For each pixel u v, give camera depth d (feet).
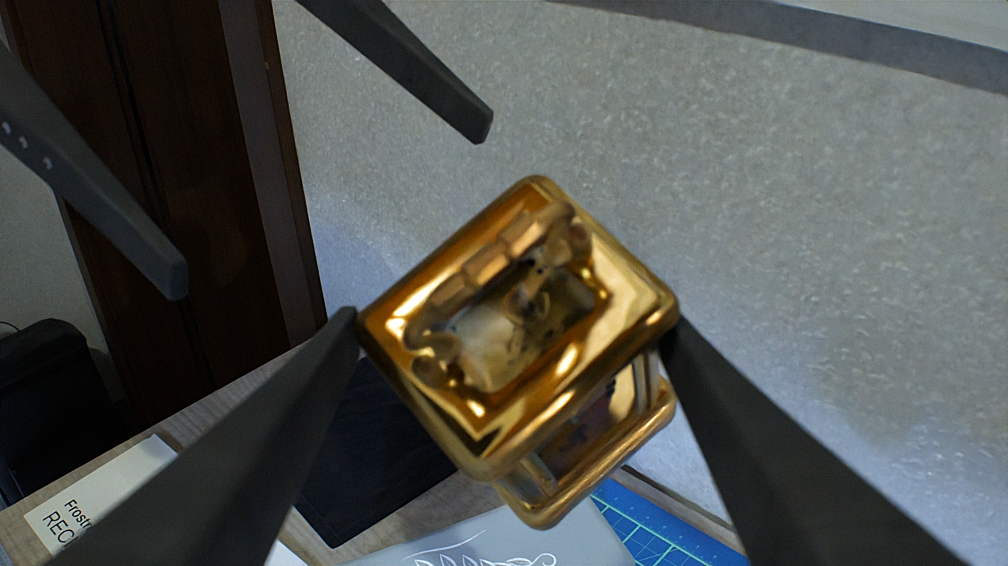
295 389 0.394
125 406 5.984
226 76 4.824
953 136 0.999
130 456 1.847
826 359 1.306
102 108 4.544
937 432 1.201
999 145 0.957
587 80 1.424
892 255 1.141
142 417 5.539
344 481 1.774
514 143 1.633
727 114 1.247
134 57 4.553
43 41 4.134
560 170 1.572
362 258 2.288
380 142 1.976
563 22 1.404
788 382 1.385
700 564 1.518
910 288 1.140
